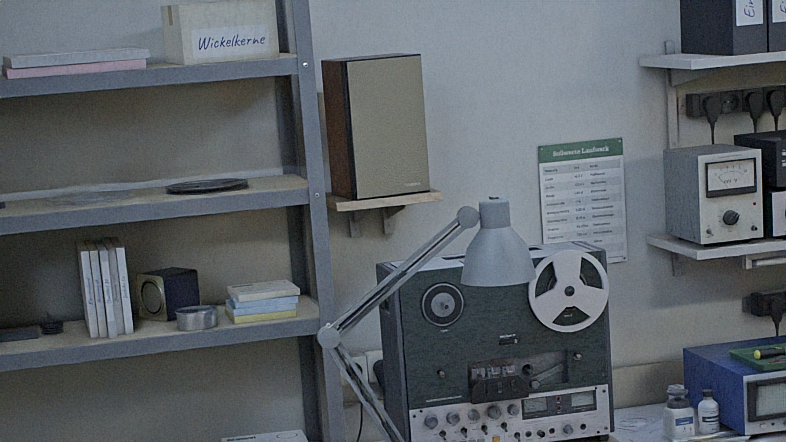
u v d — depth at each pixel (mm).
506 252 3324
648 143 4111
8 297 3821
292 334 3668
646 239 4138
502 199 3351
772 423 3845
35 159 3777
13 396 3866
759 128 4172
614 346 4192
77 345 3572
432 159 3991
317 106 3583
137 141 3822
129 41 3777
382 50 3914
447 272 3627
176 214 3559
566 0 3995
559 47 4012
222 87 3844
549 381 3757
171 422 3964
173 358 3936
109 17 3757
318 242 3639
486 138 4013
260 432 4020
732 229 3873
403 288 3610
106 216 3526
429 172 3996
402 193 3771
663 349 4225
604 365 3754
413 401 3665
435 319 3636
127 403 3931
